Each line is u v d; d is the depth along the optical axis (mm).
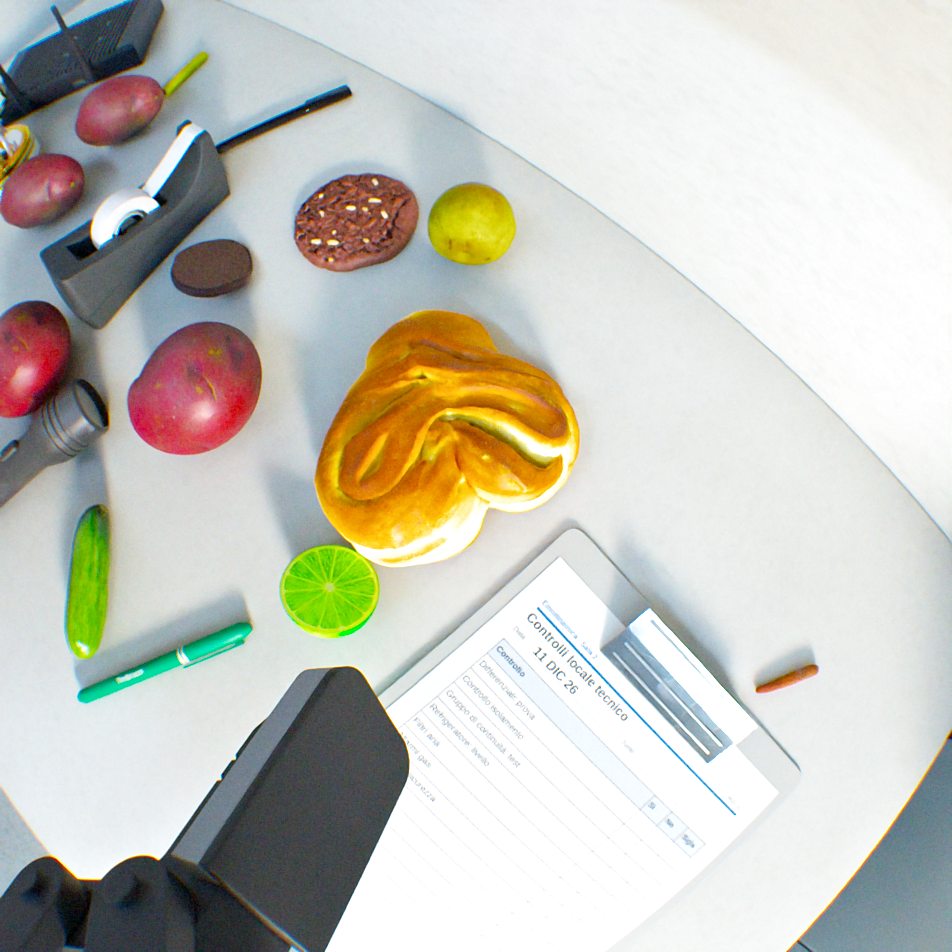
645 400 391
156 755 325
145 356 391
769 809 324
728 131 286
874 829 320
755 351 403
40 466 347
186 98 459
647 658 339
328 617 316
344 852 67
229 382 329
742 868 317
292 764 65
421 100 454
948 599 363
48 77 436
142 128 438
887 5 154
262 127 435
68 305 369
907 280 266
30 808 304
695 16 235
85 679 334
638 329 404
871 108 206
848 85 206
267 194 426
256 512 366
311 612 316
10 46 677
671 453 383
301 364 391
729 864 318
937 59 157
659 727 338
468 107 431
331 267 403
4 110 440
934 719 340
